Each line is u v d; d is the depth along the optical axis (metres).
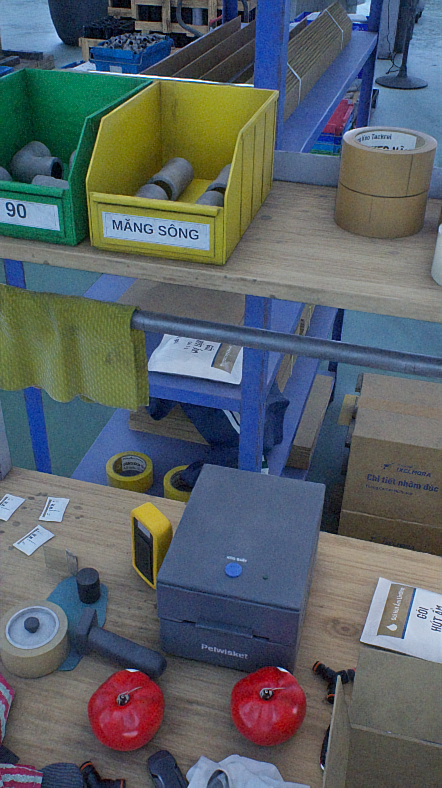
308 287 0.770
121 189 0.877
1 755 1.003
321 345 0.909
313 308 2.548
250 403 1.434
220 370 1.469
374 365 0.900
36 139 1.033
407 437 1.894
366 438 1.894
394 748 0.890
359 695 0.880
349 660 1.138
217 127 0.954
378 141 0.898
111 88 0.963
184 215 0.776
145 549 1.204
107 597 1.226
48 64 7.816
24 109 0.999
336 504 2.422
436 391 2.062
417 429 1.922
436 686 0.858
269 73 1.100
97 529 1.350
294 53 1.695
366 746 0.901
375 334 3.599
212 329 0.938
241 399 1.435
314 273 0.793
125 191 0.891
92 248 0.834
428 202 0.966
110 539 1.331
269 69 1.097
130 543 1.324
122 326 0.959
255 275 0.787
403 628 1.144
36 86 0.991
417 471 1.910
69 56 8.473
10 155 0.987
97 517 1.374
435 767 0.891
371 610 1.195
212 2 5.769
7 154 0.980
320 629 1.183
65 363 1.010
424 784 0.915
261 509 1.156
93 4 8.602
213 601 1.039
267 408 1.890
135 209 0.786
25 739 1.026
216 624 1.057
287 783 0.938
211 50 1.867
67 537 1.332
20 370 1.048
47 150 0.989
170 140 0.979
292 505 1.165
